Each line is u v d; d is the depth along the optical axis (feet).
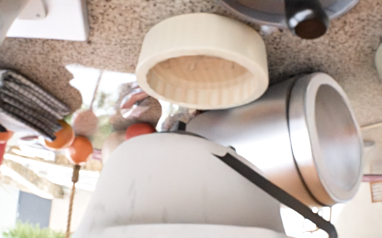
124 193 0.219
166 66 0.933
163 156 0.263
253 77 0.875
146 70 0.777
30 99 1.208
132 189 0.222
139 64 0.754
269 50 0.845
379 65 0.725
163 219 0.187
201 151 0.282
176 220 0.188
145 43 0.778
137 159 0.262
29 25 0.695
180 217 0.193
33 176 15.324
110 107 1.459
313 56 0.838
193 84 1.025
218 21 0.692
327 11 0.572
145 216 0.189
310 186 0.694
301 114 0.702
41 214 22.855
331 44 0.756
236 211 0.219
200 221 0.193
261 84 0.798
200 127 1.089
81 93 1.304
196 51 0.666
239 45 0.677
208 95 1.008
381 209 4.581
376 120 1.299
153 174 0.239
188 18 0.703
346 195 0.738
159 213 0.194
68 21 0.688
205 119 1.109
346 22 0.641
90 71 1.079
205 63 0.894
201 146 0.292
